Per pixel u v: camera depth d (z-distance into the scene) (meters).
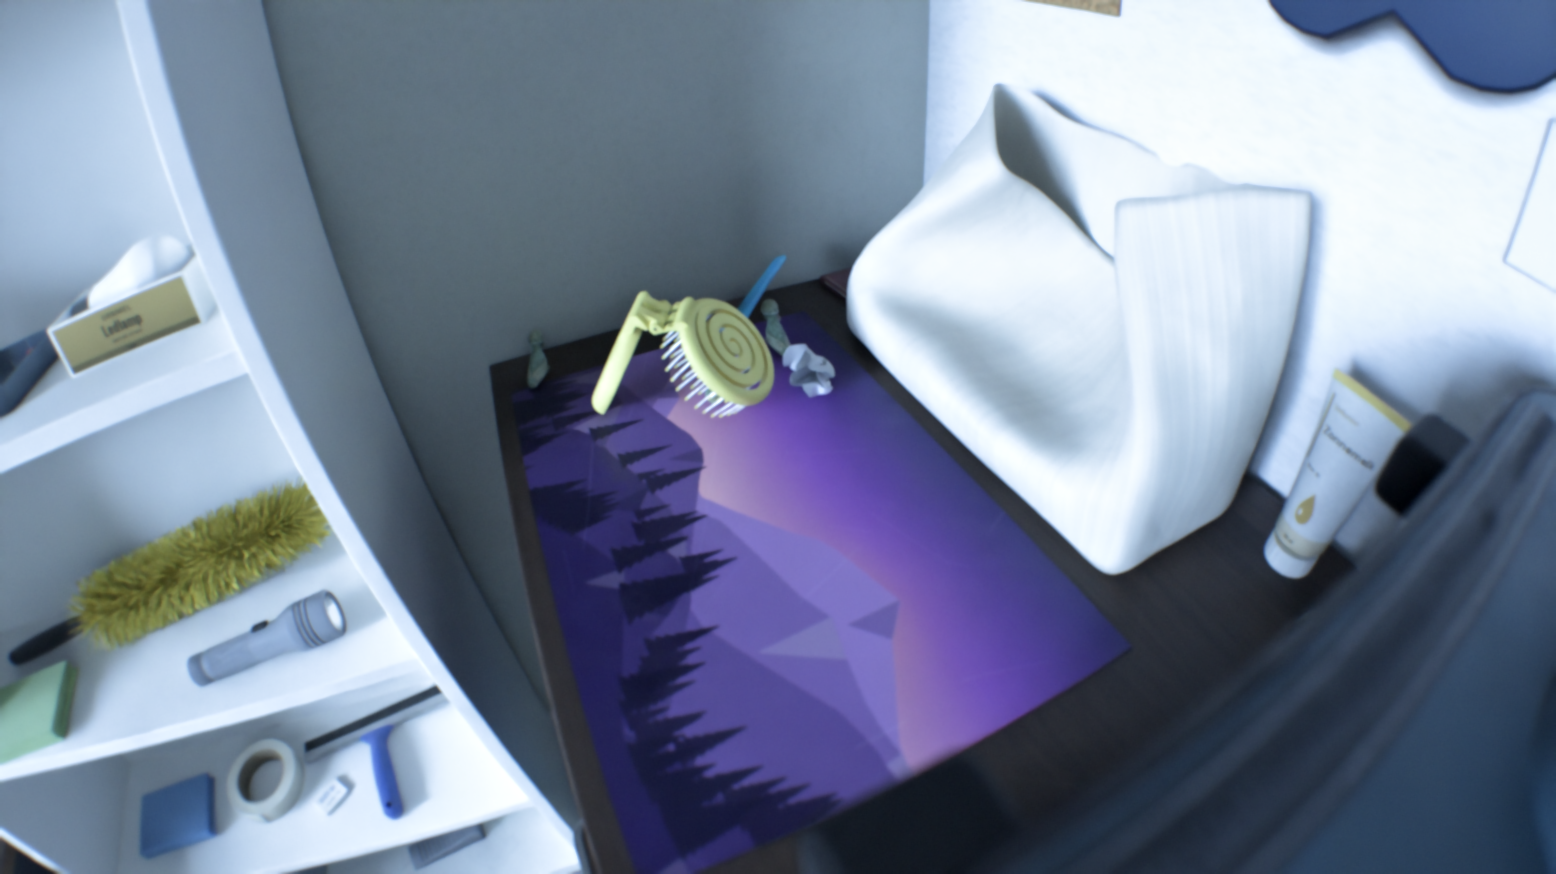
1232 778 0.083
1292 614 0.341
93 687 0.437
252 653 0.467
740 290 0.727
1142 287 0.339
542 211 0.588
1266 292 0.325
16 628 0.474
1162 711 0.305
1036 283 0.517
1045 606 0.363
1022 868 0.079
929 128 0.703
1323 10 0.260
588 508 0.440
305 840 0.613
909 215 0.510
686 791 0.289
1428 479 0.178
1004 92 0.512
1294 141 0.343
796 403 0.523
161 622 0.487
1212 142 0.401
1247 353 0.330
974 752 0.300
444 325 0.603
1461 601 0.100
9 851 0.394
